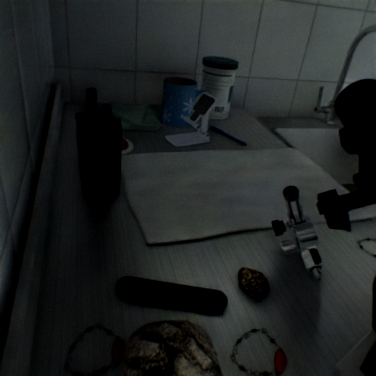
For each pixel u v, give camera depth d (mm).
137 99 1167
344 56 1291
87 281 471
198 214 632
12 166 423
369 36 1276
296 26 1184
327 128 1284
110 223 586
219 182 745
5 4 421
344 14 1208
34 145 603
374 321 363
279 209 678
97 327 409
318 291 505
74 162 756
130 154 821
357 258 581
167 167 776
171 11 1057
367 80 434
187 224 601
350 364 398
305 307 476
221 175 773
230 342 415
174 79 1029
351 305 488
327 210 488
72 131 898
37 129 647
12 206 414
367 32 1135
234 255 552
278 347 417
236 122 1105
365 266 565
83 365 371
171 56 1125
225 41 1146
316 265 520
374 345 385
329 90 1349
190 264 523
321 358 411
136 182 703
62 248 521
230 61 1062
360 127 411
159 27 1071
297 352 414
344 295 504
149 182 710
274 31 1173
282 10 1144
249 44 1173
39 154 660
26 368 344
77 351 384
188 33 1103
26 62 556
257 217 643
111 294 457
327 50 1260
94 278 477
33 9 659
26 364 345
